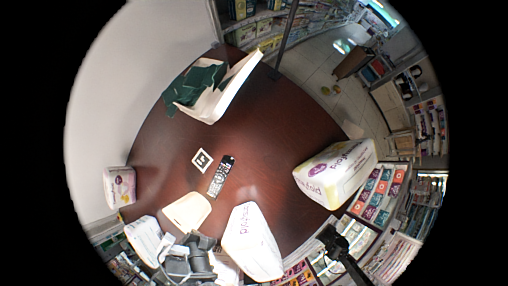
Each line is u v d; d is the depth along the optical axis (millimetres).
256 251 181
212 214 414
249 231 219
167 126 439
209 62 332
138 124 403
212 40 442
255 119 458
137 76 235
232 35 680
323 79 1396
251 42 845
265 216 423
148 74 287
